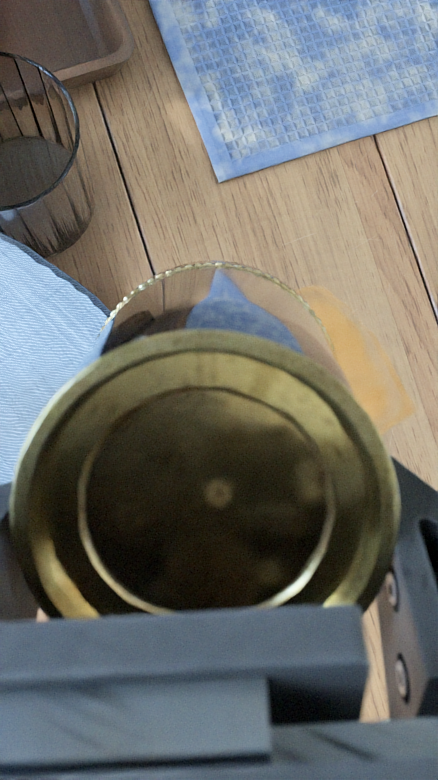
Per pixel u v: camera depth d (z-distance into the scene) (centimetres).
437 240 43.2
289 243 42.1
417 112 43.4
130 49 39.0
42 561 11.3
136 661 7.3
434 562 12.0
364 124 42.9
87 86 41.5
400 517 11.6
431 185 43.5
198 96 41.8
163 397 11.2
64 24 40.9
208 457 11.5
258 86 42.4
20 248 35.0
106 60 38.7
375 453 10.8
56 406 10.5
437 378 42.4
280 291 18.5
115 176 41.2
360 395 41.8
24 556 11.1
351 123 42.8
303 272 42.0
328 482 11.6
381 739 7.3
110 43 40.6
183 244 41.3
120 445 11.4
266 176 42.3
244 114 42.1
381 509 11.0
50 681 7.3
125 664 7.3
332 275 42.2
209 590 12.1
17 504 10.9
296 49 42.9
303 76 42.8
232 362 11.0
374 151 43.3
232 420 11.4
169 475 11.6
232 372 11.0
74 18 41.1
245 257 41.7
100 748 6.9
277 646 7.3
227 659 7.2
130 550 11.9
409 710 10.8
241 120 42.0
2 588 11.0
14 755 6.9
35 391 39.3
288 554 11.9
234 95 42.1
